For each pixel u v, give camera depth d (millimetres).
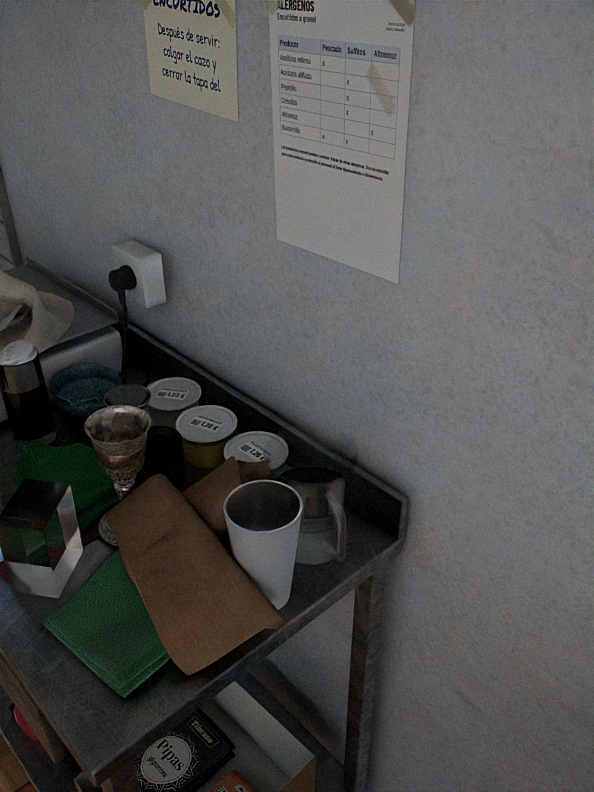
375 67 743
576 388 714
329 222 880
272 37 833
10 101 1406
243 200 989
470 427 839
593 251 647
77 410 1164
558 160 639
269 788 1337
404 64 717
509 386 774
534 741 970
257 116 904
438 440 886
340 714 1363
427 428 892
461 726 1083
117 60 1084
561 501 782
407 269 818
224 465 925
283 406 1109
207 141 998
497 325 755
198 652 793
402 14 697
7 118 1446
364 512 1016
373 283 866
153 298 1174
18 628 862
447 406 853
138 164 1151
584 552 785
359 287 886
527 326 729
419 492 950
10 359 1062
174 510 899
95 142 1225
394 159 770
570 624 841
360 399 966
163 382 1208
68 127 1274
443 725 1118
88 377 1249
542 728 948
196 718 1387
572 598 823
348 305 913
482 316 765
